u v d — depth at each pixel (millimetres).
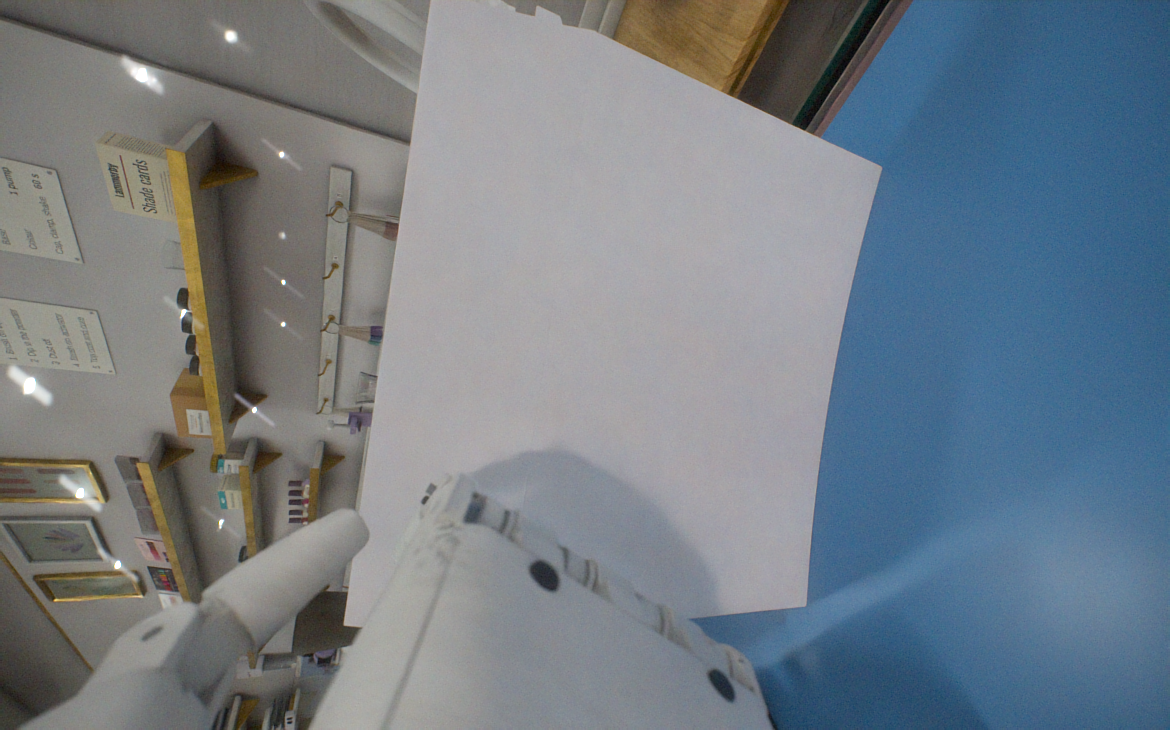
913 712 288
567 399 266
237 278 1115
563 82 247
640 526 295
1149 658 208
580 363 267
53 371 1177
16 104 815
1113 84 242
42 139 855
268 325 1220
